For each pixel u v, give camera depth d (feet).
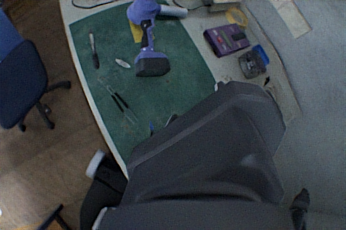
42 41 3.591
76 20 1.490
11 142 2.980
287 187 2.793
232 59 1.911
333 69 1.273
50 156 3.330
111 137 1.440
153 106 1.578
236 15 2.086
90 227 2.828
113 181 3.116
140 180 0.312
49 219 2.206
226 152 0.210
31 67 2.187
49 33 3.676
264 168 0.184
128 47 1.596
